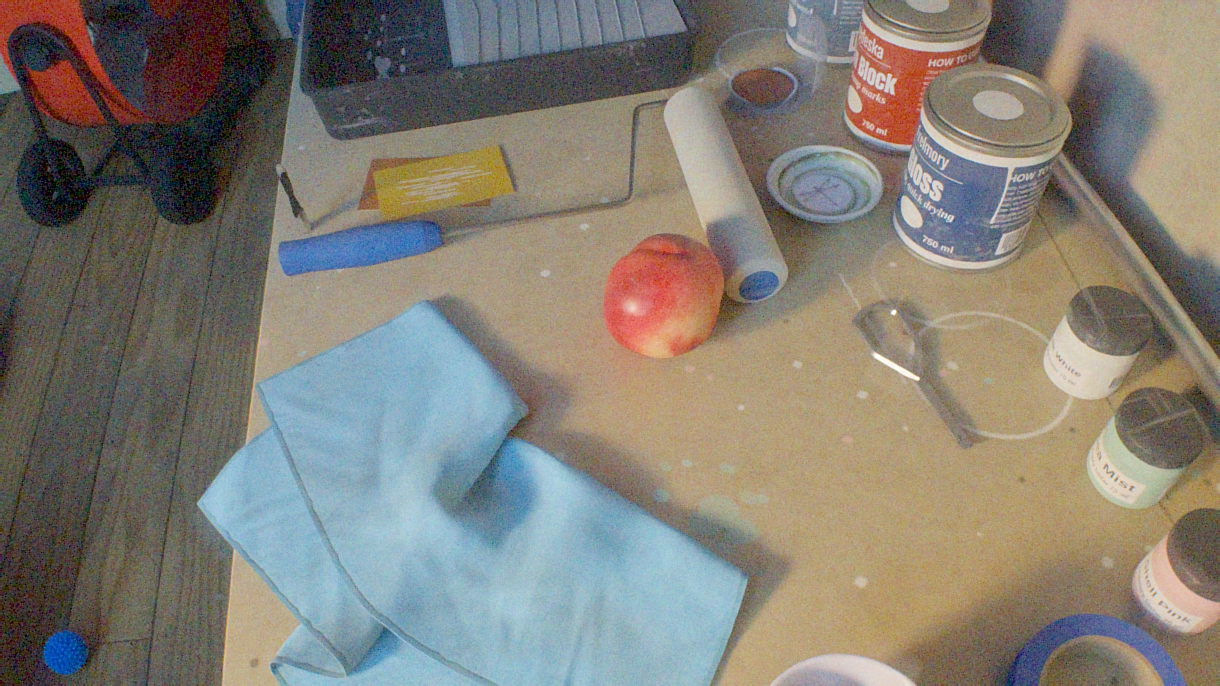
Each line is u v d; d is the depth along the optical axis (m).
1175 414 0.504
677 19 0.836
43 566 1.417
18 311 1.822
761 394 0.606
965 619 0.495
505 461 0.574
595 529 0.528
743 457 0.573
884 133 0.756
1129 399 0.514
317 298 0.689
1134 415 0.506
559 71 0.805
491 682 0.484
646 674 0.481
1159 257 0.694
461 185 0.768
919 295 0.659
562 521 0.533
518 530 0.544
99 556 1.428
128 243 1.943
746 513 0.547
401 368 0.635
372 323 0.669
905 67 0.702
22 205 1.867
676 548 0.520
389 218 0.744
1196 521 0.457
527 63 0.785
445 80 0.788
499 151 0.797
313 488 0.572
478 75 0.791
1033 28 0.816
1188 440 0.492
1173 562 0.449
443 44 0.919
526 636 0.499
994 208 0.618
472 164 0.787
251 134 2.187
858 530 0.535
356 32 0.945
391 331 0.659
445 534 0.525
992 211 0.621
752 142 0.790
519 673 0.486
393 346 0.649
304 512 0.562
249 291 1.821
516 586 0.512
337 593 0.516
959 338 0.630
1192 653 0.468
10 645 1.322
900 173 0.752
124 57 1.915
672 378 0.619
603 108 0.836
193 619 1.350
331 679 0.490
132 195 2.056
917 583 0.511
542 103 0.830
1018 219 0.632
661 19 0.840
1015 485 0.549
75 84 1.727
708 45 0.899
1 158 2.207
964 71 0.634
